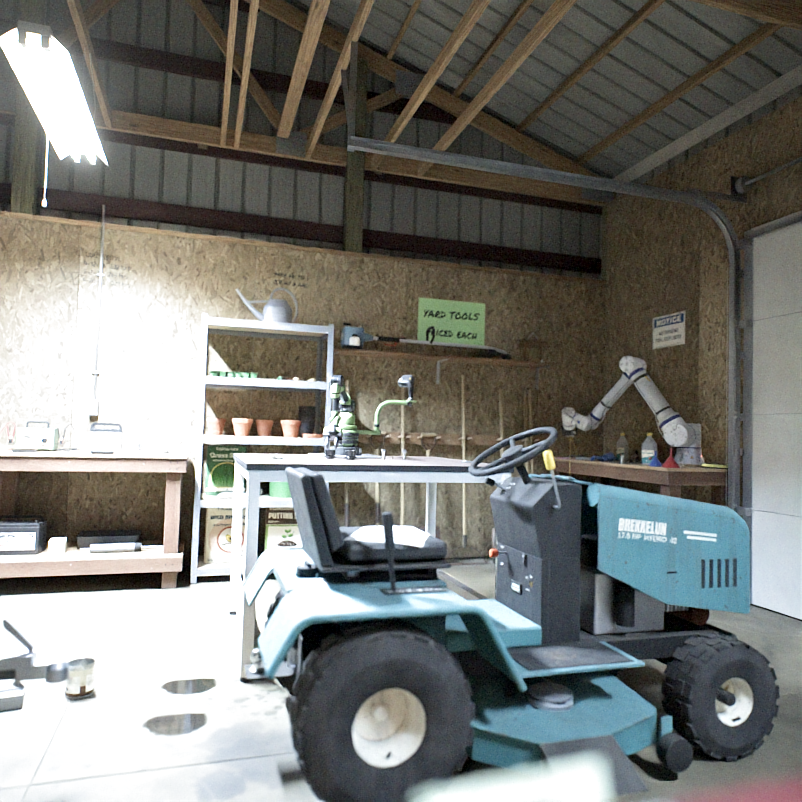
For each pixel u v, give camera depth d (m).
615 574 2.158
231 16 3.377
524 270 5.750
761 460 4.063
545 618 2.173
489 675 2.280
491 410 5.452
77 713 2.298
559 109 5.365
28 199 4.466
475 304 5.440
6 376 4.377
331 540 1.960
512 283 5.553
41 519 4.059
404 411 5.127
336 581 2.028
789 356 3.901
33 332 4.435
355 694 1.671
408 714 1.824
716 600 2.279
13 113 4.514
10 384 4.382
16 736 2.120
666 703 2.139
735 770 2.034
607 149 5.659
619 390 4.831
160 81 4.875
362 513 5.086
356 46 3.561
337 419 3.388
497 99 5.511
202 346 4.295
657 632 2.343
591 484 2.206
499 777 1.948
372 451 5.127
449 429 5.332
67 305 4.504
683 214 4.926
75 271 4.526
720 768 2.044
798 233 3.877
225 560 4.443
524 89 5.274
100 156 3.809
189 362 4.734
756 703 2.119
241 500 3.587
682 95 4.635
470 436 5.305
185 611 3.596
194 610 3.620
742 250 4.370
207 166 4.958
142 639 3.107
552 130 5.663
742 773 2.017
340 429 3.335
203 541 4.721
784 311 3.949
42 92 3.045
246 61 3.785
